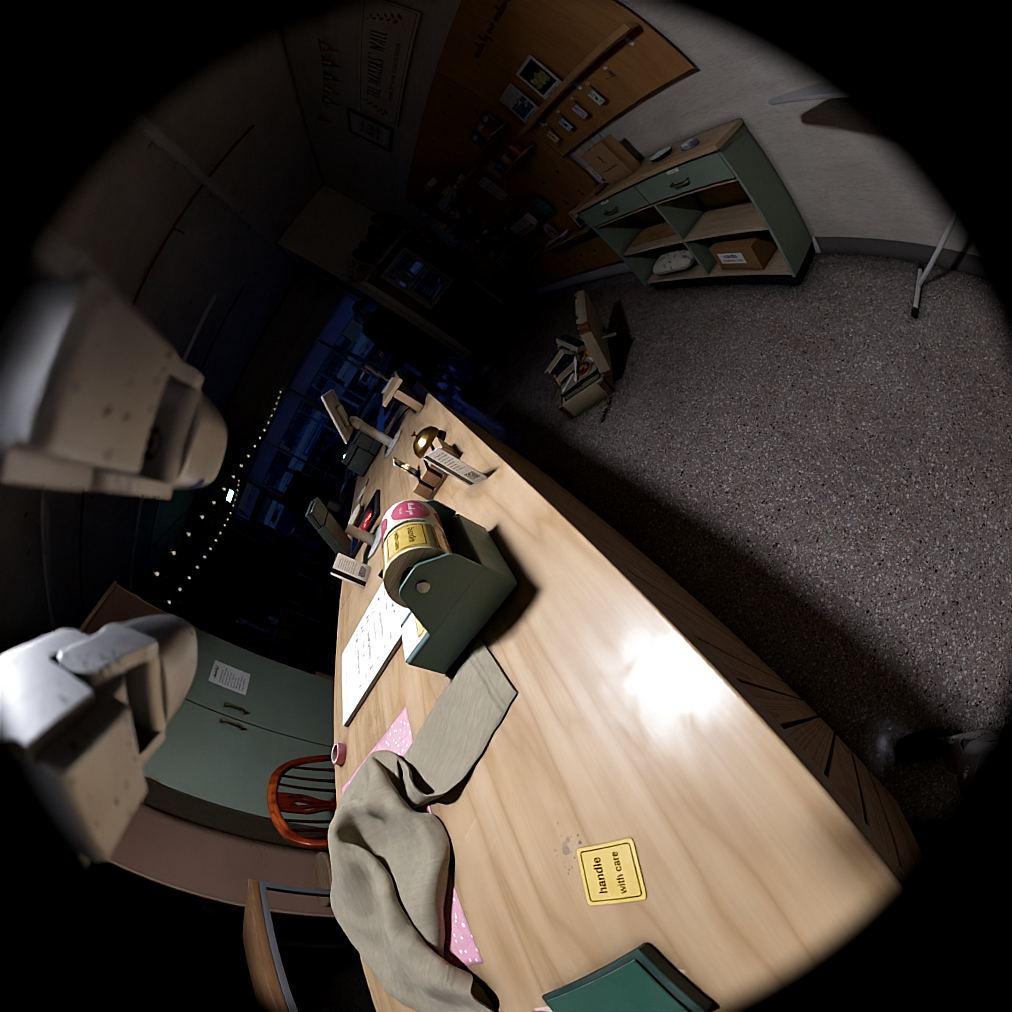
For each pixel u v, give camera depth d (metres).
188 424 0.053
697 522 1.191
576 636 0.262
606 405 1.951
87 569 2.469
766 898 0.070
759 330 1.231
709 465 1.242
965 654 0.294
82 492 1.978
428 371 5.459
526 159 1.665
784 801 0.099
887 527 0.613
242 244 2.835
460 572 0.311
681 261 1.605
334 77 1.057
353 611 0.773
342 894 0.238
